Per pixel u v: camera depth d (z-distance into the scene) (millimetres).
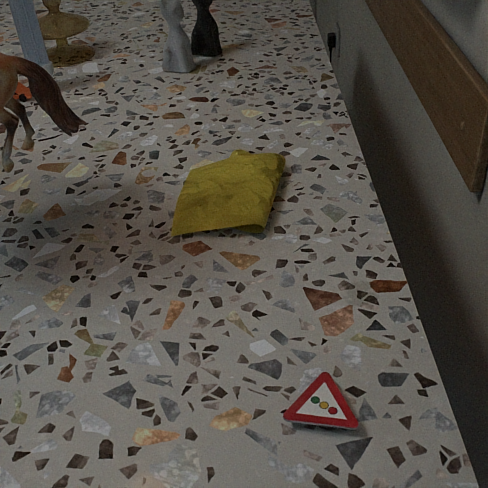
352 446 403
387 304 507
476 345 786
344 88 1844
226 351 477
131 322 509
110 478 396
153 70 947
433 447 399
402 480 382
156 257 576
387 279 531
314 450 403
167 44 914
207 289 535
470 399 822
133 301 529
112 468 401
